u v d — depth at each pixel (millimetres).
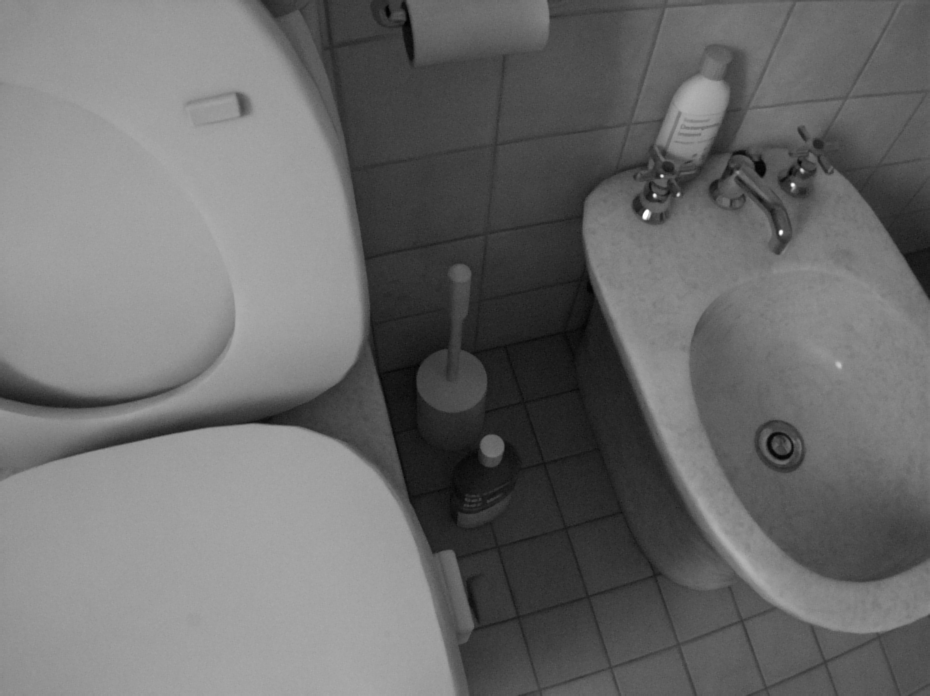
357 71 571
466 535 955
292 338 455
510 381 1070
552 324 1079
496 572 931
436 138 667
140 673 377
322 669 386
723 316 737
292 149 324
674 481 620
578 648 884
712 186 741
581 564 939
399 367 1068
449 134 666
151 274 414
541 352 1096
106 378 479
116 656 381
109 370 473
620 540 957
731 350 784
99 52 251
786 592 540
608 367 900
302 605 403
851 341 752
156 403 486
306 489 440
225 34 263
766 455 735
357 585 412
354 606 405
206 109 285
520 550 947
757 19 624
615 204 730
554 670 870
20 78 249
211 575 409
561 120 689
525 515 971
